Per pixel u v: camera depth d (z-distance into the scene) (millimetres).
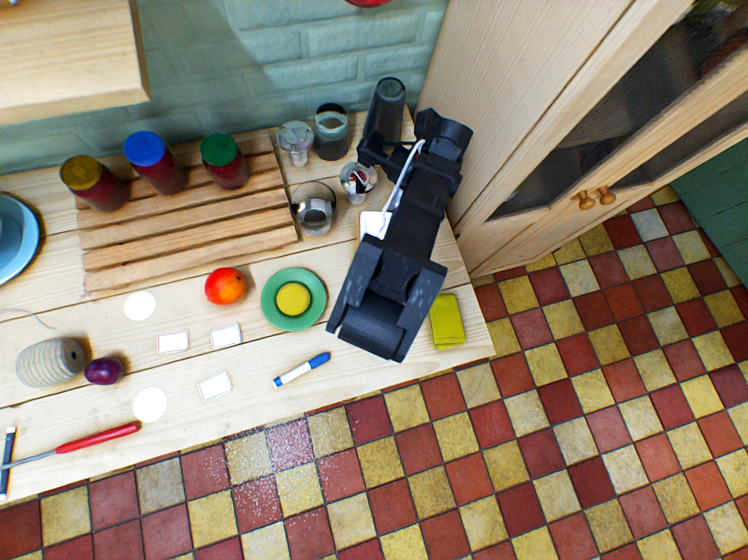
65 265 739
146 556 1301
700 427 1602
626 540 1455
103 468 652
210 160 689
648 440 1567
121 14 372
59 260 741
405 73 836
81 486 1338
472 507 1436
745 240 1712
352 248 805
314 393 718
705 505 1518
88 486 1340
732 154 1625
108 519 1316
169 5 562
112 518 1318
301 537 1356
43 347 630
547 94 505
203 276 759
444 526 1409
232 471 1393
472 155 735
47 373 623
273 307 738
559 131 539
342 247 803
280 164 843
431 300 353
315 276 760
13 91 338
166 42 617
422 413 1512
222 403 698
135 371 700
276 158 816
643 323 1708
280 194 793
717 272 1816
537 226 1039
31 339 697
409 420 1500
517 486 1471
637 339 1684
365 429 1475
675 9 364
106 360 661
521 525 1434
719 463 1568
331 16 653
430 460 1467
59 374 632
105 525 1311
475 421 1522
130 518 1326
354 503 1401
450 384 1552
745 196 1644
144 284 743
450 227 840
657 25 379
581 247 1784
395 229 385
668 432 1584
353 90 838
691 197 1846
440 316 766
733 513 1519
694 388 1647
